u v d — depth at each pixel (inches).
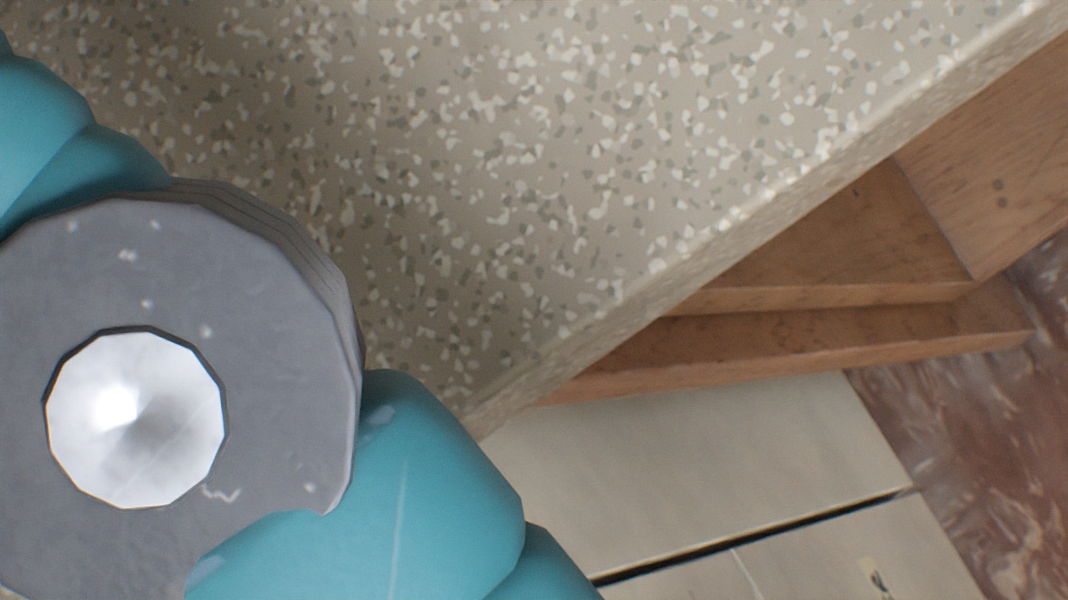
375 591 3.32
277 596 3.30
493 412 24.21
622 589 37.90
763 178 22.45
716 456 44.30
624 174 22.96
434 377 23.72
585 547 37.72
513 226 23.39
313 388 3.30
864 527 48.47
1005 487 57.88
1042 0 21.49
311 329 3.29
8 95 3.33
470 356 23.57
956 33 21.76
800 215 23.78
